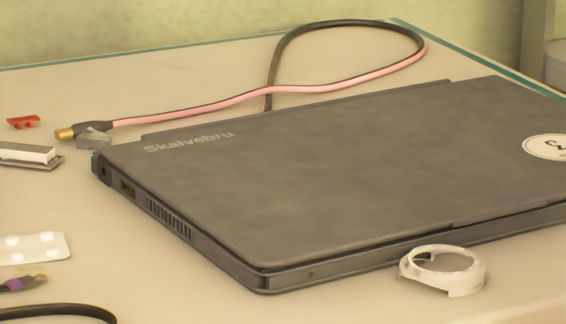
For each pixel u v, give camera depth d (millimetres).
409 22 1389
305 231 903
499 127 1071
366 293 877
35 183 1024
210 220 916
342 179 979
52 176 1036
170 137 1045
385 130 1063
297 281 876
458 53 1304
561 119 1088
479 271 884
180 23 1357
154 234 950
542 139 1049
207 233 912
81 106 1167
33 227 957
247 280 876
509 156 1020
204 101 1181
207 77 1236
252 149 1026
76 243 936
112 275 895
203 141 1038
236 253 881
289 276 872
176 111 1141
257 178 978
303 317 849
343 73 1250
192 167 995
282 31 1358
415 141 1044
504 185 972
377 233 901
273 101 1183
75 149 1083
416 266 882
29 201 995
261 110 1164
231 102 1164
